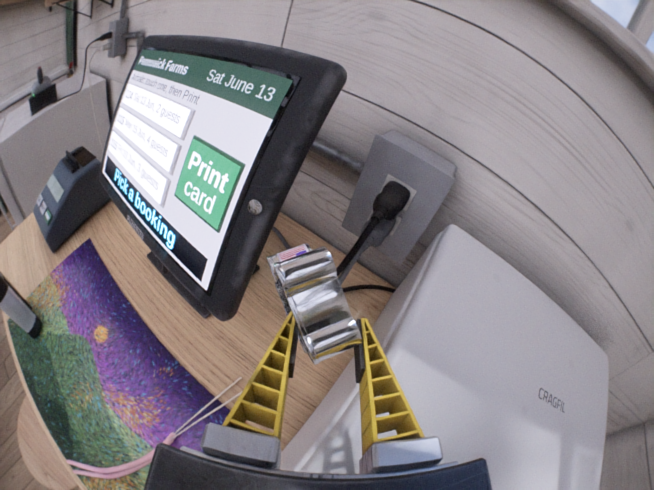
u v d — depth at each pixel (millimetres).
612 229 170
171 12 326
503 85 189
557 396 151
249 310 339
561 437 119
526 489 88
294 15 253
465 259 241
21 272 228
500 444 123
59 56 924
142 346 262
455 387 154
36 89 349
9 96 545
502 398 150
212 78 160
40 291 232
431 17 184
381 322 287
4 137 289
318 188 402
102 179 248
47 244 261
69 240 311
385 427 88
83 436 145
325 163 370
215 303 193
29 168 453
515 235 268
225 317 196
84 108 582
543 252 252
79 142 645
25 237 268
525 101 183
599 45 83
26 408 216
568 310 256
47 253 277
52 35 700
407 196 264
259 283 368
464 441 126
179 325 298
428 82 234
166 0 309
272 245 416
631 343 176
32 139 413
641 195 121
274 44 294
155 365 253
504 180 249
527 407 145
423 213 277
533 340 192
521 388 157
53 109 445
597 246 194
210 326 310
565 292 251
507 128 212
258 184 160
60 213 273
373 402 89
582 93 132
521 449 118
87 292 273
